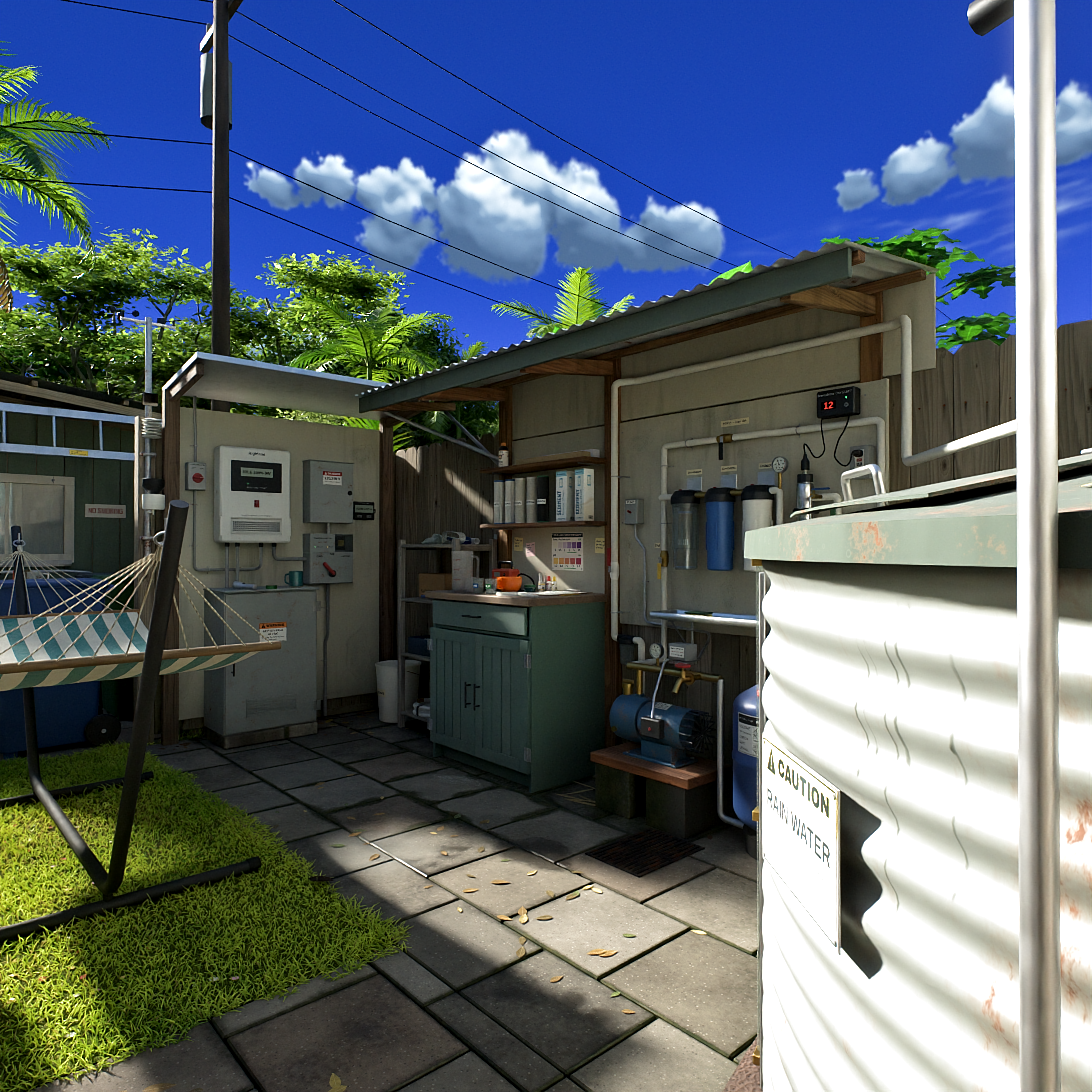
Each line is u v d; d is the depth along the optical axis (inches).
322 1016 69.88
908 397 100.89
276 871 101.36
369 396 168.93
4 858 104.97
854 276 103.06
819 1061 35.66
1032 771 21.88
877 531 29.22
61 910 88.16
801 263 90.25
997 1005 25.34
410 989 74.11
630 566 142.40
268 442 183.36
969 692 26.98
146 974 75.64
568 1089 60.47
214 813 120.90
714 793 117.32
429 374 150.16
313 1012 70.48
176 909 89.92
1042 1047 21.70
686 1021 69.14
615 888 96.15
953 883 27.25
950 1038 27.50
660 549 136.99
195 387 167.27
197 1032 67.55
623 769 120.93
